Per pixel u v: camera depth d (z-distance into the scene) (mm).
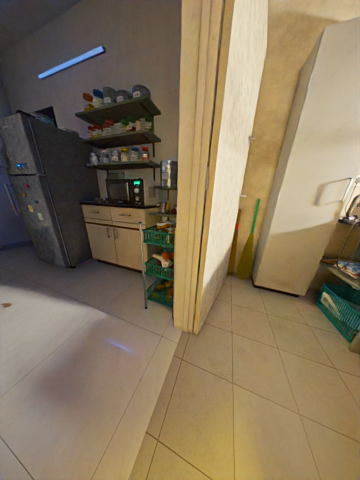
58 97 1684
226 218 960
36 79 1719
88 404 612
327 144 921
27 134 1158
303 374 748
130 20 1185
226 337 933
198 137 559
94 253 1789
